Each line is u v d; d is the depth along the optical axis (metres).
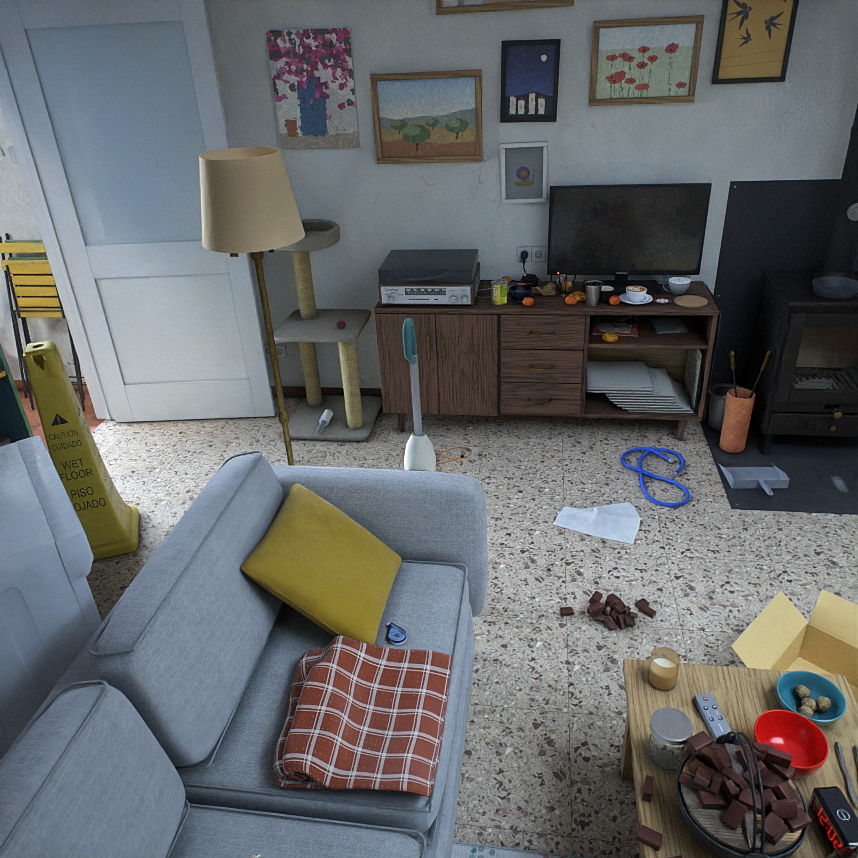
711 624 2.585
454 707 1.842
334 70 3.404
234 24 3.391
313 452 3.761
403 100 3.424
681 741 1.571
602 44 3.191
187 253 3.665
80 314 3.884
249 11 3.355
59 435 2.865
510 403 3.661
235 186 2.027
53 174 3.484
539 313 3.407
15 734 1.892
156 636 1.546
